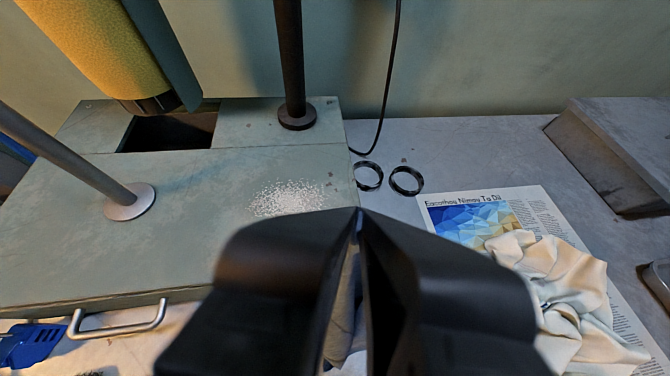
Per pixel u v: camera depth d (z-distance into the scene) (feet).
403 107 1.824
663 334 1.090
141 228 0.840
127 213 0.854
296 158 1.087
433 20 1.292
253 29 1.210
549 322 0.905
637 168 1.330
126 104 0.903
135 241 0.813
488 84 1.738
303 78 1.026
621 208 1.437
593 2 1.320
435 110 1.899
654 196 1.290
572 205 1.481
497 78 1.701
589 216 1.443
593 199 1.524
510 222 1.366
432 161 1.591
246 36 1.234
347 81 1.555
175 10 1.095
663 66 1.813
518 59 1.584
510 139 1.793
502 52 1.521
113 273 0.750
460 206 1.399
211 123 1.360
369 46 1.370
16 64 1.196
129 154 1.019
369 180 1.454
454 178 1.522
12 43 1.116
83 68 0.758
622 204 1.430
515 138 1.805
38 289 0.708
